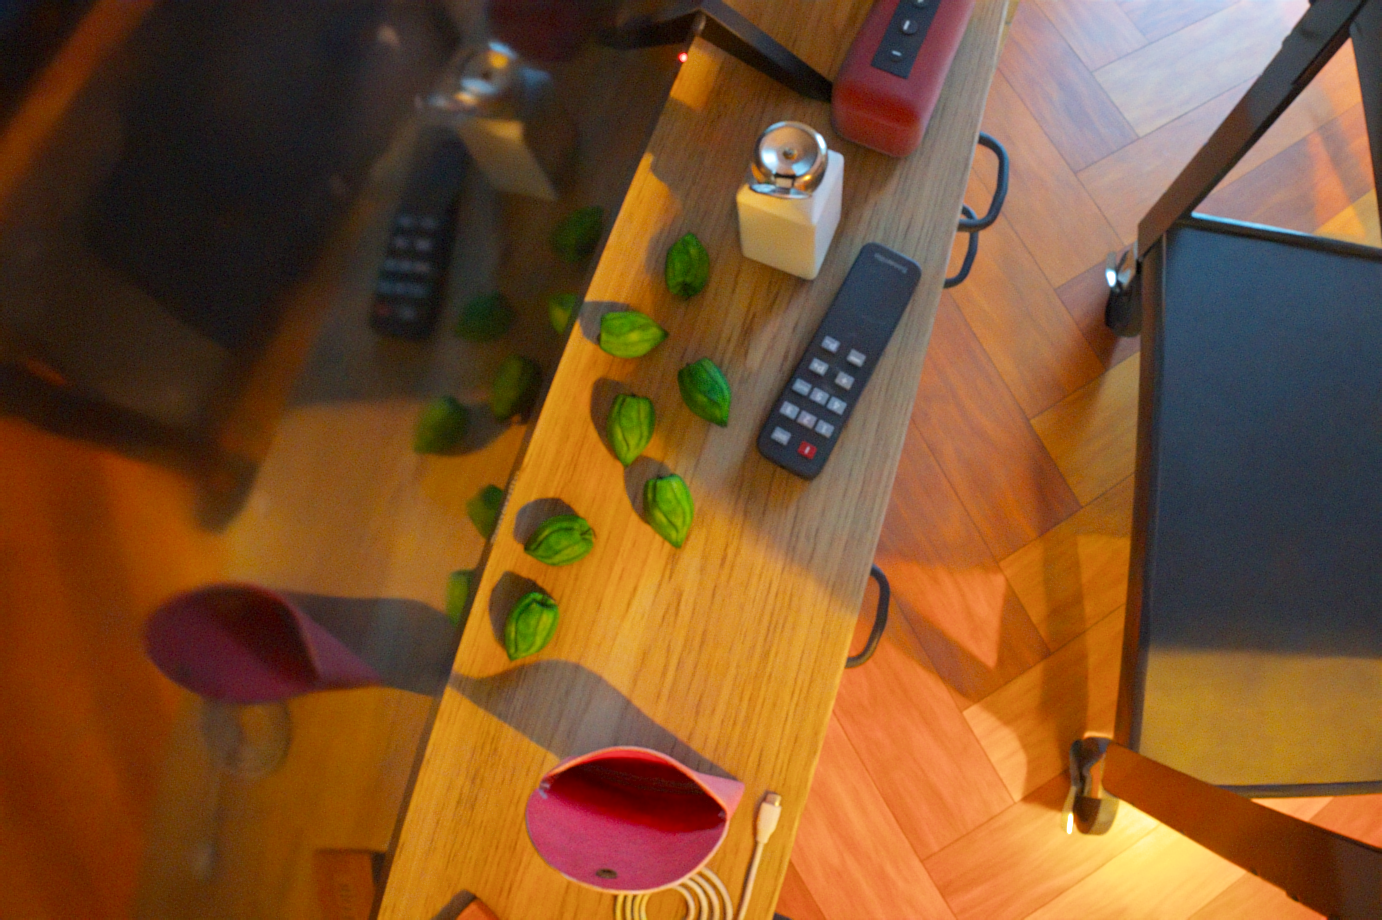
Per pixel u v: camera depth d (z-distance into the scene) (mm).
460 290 348
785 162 496
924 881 856
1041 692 951
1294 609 817
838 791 896
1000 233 1191
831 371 550
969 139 647
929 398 1093
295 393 246
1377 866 357
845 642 501
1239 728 766
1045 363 1119
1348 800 893
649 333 549
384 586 330
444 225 321
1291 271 977
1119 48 1332
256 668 242
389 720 352
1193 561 837
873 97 577
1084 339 1135
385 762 353
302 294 240
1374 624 810
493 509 439
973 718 937
